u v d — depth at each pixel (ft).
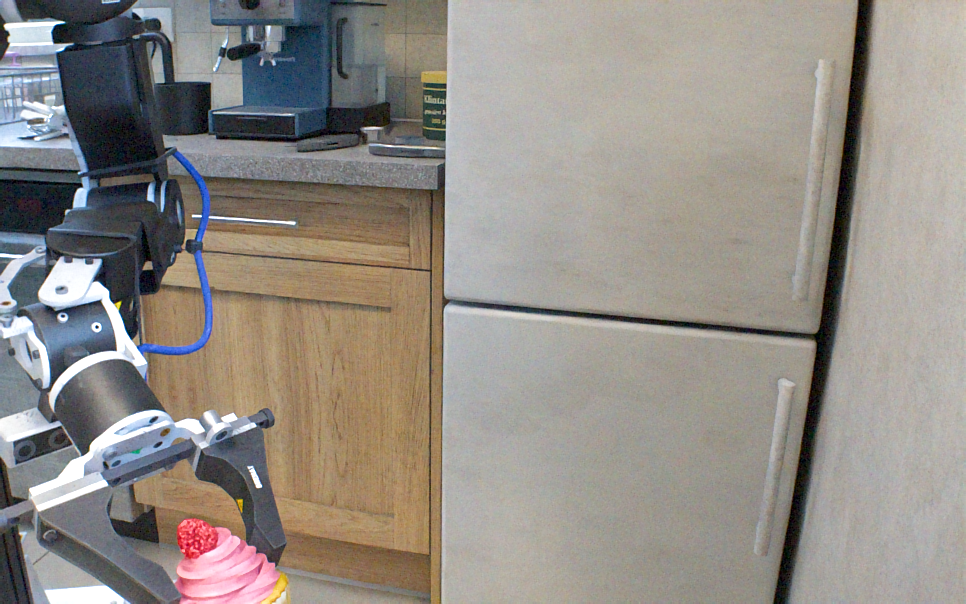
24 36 7.487
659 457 4.519
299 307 5.020
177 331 5.263
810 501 4.357
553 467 4.674
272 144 5.101
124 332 1.765
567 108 4.121
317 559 5.748
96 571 1.425
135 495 5.690
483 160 4.285
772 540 4.509
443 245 4.695
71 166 4.929
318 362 5.094
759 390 4.296
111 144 2.240
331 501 5.357
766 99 3.902
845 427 3.725
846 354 3.861
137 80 2.202
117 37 2.085
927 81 2.834
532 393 4.579
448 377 4.662
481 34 4.112
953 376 2.357
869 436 3.274
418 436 5.052
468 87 4.199
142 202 2.152
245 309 5.107
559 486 4.699
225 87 6.730
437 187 4.473
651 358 4.377
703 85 3.949
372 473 5.228
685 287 4.236
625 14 3.938
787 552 4.873
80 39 2.049
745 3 3.804
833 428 3.984
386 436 5.132
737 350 4.265
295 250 4.894
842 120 3.854
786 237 4.057
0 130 5.804
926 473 2.508
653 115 4.040
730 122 3.968
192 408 5.401
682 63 3.943
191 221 5.024
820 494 4.117
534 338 4.489
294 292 4.971
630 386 4.445
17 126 6.035
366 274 4.836
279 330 5.094
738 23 3.836
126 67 2.109
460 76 4.192
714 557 4.613
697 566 4.651
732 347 4.267
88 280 1.745
